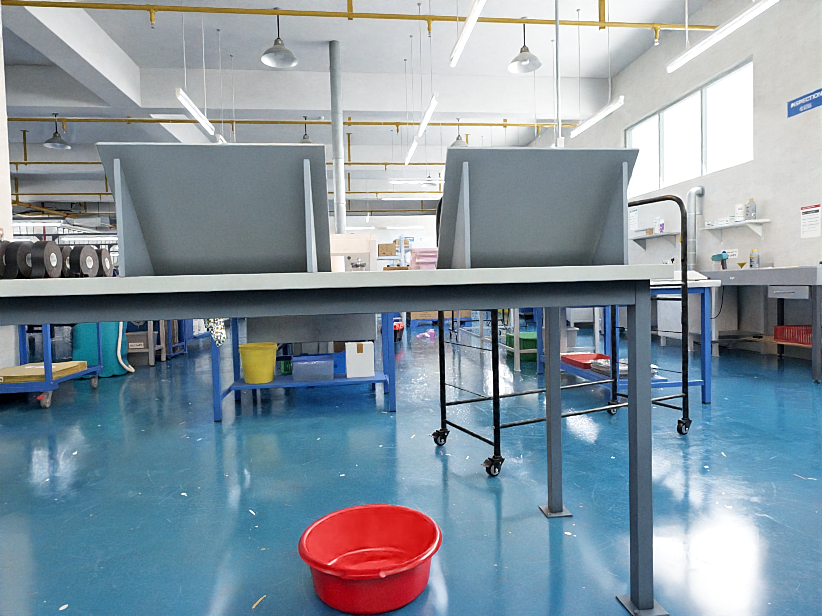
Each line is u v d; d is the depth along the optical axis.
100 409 3.650
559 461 1.819
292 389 4.180
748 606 1.289
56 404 3.854
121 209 1.052
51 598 1.402
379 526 1.601
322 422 3.141
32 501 2.062
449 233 1.285
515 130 11.180
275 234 1.213
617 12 6.336
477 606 1.318
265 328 3.935
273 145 1.088
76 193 13.631
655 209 7.338
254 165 1.108
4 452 2.713
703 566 1.472
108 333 5.013
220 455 2.570
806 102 4.889
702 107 6.413
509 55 7.460
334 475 2.257
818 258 4.819
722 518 1.760
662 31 6.857
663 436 2.684
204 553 1.619
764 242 5.437
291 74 7.792
